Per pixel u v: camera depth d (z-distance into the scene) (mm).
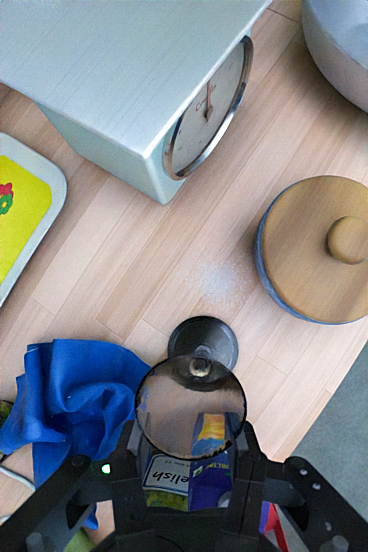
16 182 361
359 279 236
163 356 328
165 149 229
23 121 373
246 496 98
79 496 116
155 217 344
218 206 340
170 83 153
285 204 248
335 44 234
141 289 338
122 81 155
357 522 87
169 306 333
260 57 355
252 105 348
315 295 238
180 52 154
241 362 321
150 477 252
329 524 89
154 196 317
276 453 307
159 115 151
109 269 343
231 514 90
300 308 239
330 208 243
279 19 359
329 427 1112
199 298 331
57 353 268
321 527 93
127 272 341
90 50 160
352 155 333
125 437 148
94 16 162
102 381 275
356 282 236
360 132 334
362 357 1129
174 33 156
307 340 317
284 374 316
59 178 345
